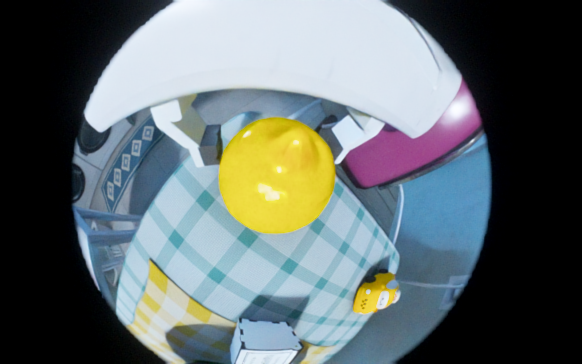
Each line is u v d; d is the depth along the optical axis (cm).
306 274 10.8
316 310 10.0
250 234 10.3
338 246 12.4
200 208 9.5
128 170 65.0
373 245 14.1
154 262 6.7
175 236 8.2
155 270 6.3
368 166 12.9
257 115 13.0
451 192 14.6
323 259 11.6
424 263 14.4
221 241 9.5
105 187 46.2
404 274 18.1
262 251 10.3
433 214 19.5
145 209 68.2
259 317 8.3
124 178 61.7
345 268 12.1
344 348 11.4
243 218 5.2
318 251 11.7
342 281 11.6
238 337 5.3
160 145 82.5
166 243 7.7
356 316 10.9
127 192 62.0
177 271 7.4
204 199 9.8
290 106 131.8
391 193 20.0
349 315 10.7
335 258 12.0
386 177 11.8
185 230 8.7
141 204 67.2
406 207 32.1
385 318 12.3
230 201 5.1
